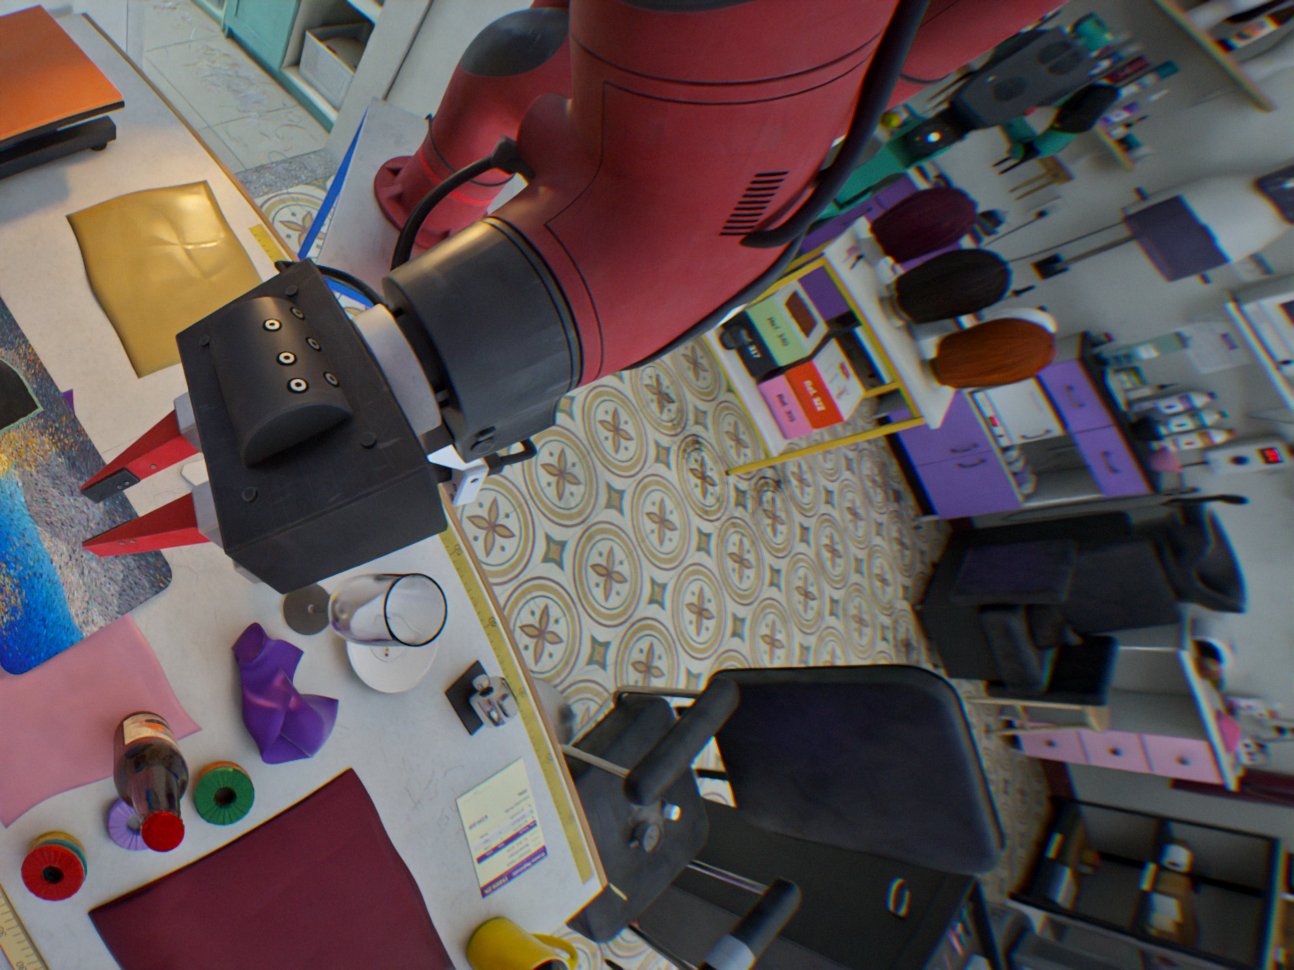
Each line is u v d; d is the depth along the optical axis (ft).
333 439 0.597
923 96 3.047
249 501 0.634
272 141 5.888
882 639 3.921
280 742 1.602
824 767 1.645
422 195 2.060
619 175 0.381
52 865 1.533
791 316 3.552
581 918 2.348
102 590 1.757
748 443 4.779
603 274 0.432
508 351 0.509
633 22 0.254
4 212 2.171
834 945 1.480
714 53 0.220
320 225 3.558
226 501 0.661
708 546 4.459
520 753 1.562
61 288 2.061
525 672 1.640
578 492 4.689
